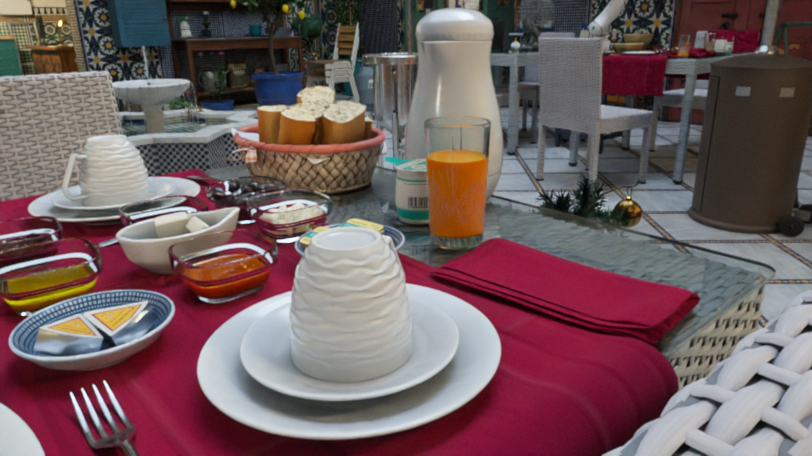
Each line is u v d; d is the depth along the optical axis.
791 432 0.136
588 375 0.388
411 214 0.701
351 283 0.360
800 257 2.556
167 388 0.395
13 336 0.413
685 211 3.195
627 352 0.414
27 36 9.632
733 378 0.156
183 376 0.408
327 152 0.803
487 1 6.517
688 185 3.696
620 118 3.466
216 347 0.408
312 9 8.467
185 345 0.448
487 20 0.724
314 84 8.766
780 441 0.135
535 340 0.446
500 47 4.846
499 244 0.606
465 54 0.715
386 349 0.373
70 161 0.719
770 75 2.627
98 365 0.401
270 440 0.343
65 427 0.357
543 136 3.770
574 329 0.461
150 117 3.754
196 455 0.332
